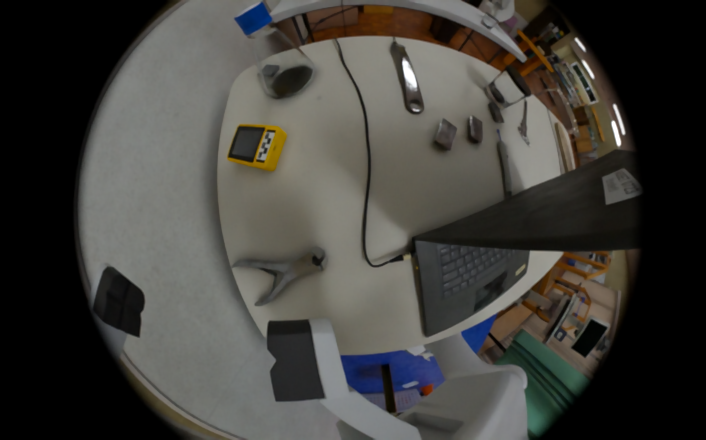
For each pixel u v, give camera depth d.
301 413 0.153
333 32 0.736
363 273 0.205
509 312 1.005
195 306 0.109
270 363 0.213
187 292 0.104
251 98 0.176
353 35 0.746
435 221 0.196
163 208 0.086
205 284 0.150
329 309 0.213
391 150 0.187
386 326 0.216
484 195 0.190
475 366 0.137
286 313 0.216
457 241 0.079
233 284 0.224
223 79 0.157
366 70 0.172
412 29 0.703
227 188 0.194
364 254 0.192
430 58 0.163
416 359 0.549
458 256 0.183
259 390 0.119
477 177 0.188
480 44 0.641
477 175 0.187
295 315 0.216
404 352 0.537
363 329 0.217
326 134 0.185
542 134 0.163
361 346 0.223
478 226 0.086
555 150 0.163
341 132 0.185
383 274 0.204
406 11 0.621
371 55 0.166
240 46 0.144
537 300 0.560
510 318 1.023
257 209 0.197
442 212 0.194
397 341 0.221
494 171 0.186
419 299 0.209
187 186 0.138
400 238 0.199
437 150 0.185
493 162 0.184
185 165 0.128
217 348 0.106
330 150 0.188
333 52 0.165
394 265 0.203
